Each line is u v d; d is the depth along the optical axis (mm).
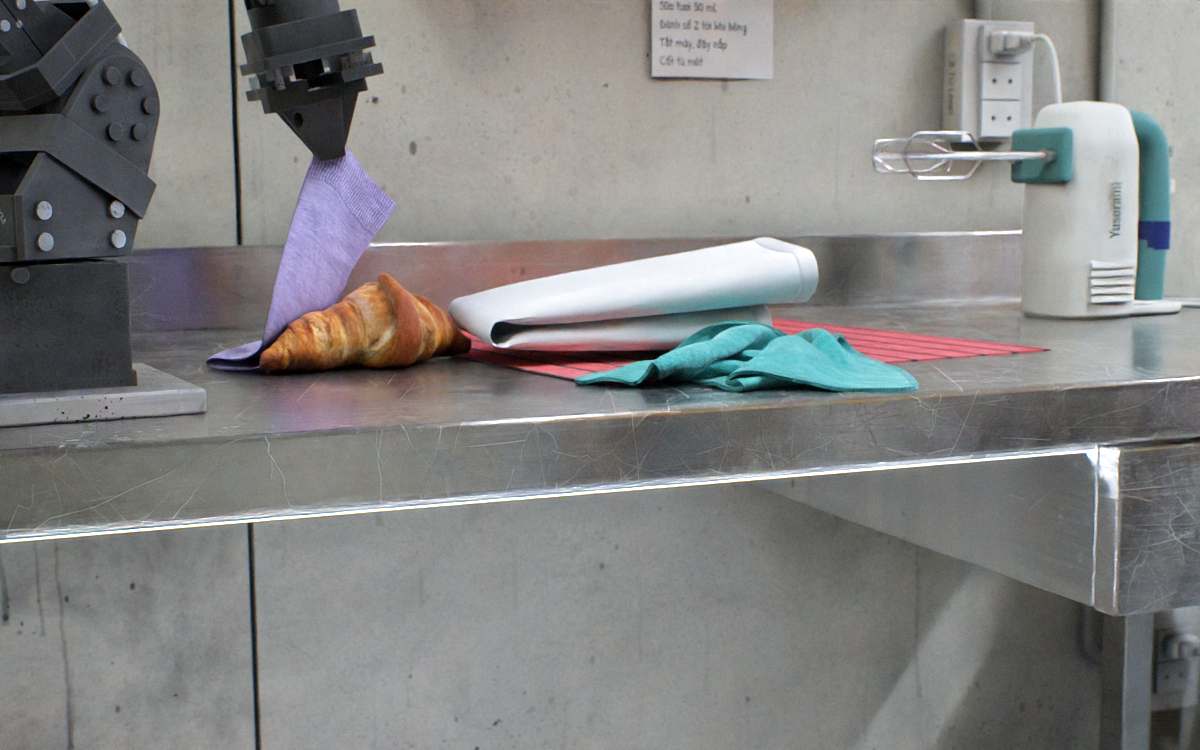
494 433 839
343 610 1485
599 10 1510
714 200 1579
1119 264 1420
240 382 1001
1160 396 1006
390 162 1451
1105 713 1765
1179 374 1019
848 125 1626
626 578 1592
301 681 1477
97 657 1404
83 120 858
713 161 1574
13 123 861
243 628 1451
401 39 1441
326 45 994
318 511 840
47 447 757
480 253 1452
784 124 1598
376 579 1493
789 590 1666
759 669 1663
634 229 1550
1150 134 1458
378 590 1495
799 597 1671
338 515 1472
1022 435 969
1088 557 1043
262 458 794
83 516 765
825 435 916
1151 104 1768
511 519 1538
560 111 1507
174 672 1432
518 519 1540
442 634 1525
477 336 1081
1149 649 1742
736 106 1576
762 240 1175
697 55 1550
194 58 1375
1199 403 1018
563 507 1557
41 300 847
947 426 947
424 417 847
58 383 856
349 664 1493
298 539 1460
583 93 1514
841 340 1124
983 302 1636
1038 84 1708
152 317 1349
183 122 1378
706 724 1647
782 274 1100
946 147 1674
